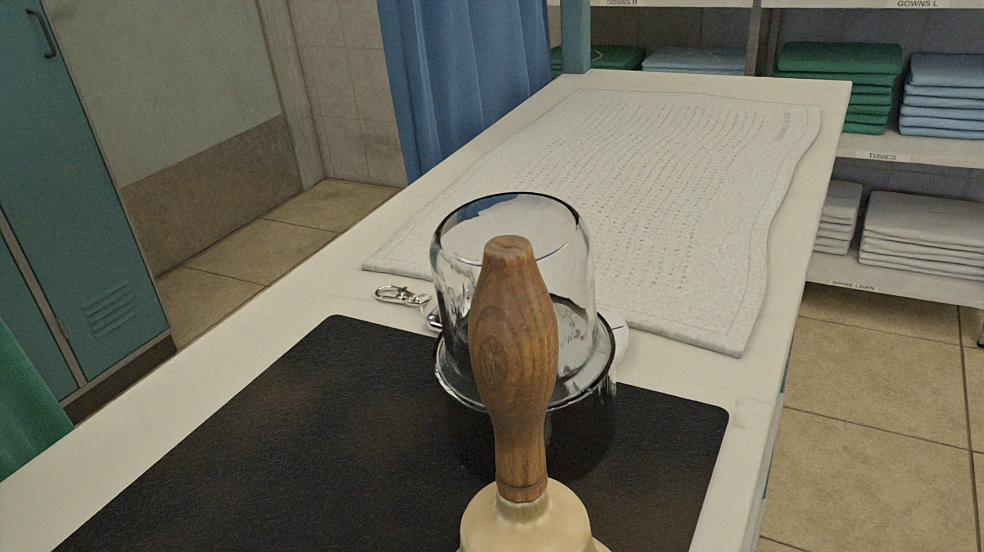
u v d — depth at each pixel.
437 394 0.380
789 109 0.714
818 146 0.640
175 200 2.571
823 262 2.057
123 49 2.296
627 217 0.540
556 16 2.409
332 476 0.335
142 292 1.989
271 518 0.316
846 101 0.737
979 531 1.418
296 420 0.371
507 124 0.756
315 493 0.327
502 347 0.187
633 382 0.381
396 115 0.696
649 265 0.476
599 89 0.822
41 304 1.742
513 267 0.180
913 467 1.566
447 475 0.330
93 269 1.846
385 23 0.652
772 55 2.142
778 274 0.462
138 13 2.321
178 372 0.419
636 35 2.321
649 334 0.416
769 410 0.355
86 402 1.919
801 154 0.615
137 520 0.321
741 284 0.446
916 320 2.018
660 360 0.395
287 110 2.974
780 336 0.405
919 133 1.819
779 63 1.871
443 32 0.682
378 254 0.516
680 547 0.287
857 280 1.964
